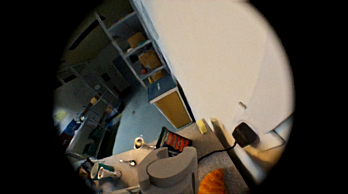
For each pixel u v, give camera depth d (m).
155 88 0.933
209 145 0.241
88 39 1.449
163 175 0.060
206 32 0.102
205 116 0.421
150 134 1.460
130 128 1.823
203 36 0.115
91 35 1.405
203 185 0.142
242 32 0.054
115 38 2.783
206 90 0.240
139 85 3.861
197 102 0.456
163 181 0.056
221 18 0.064
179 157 0.097
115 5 1.026
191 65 0.252
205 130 0.254
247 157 0.134
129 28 0.863
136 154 0.322
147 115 1.912
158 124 1.567
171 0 0.114
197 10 0.085
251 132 0.086
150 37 0.772
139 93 3.114
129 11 1.538
